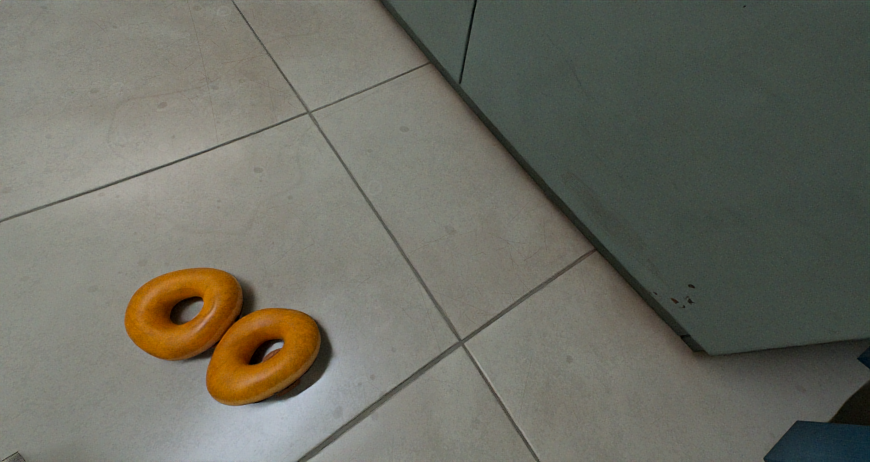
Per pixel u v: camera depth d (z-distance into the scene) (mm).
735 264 332
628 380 433
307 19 653
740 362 452
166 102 553
